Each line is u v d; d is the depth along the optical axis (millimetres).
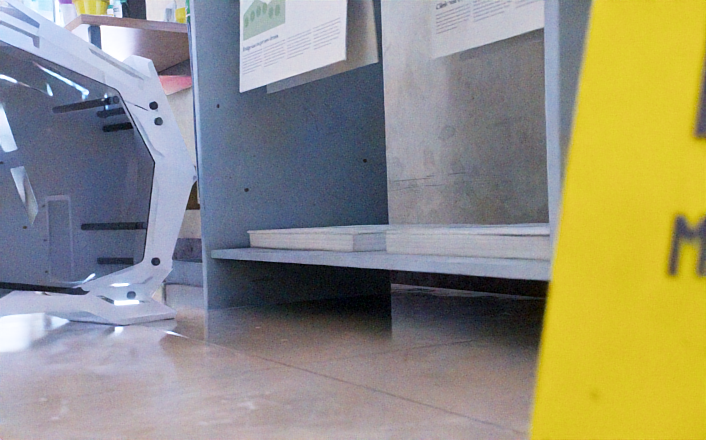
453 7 1342
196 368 1084
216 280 1742
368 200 1919
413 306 1661
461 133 1937
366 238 1418
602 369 347
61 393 971
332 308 1679
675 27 358
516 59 1780
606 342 349
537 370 988
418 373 992
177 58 3085
